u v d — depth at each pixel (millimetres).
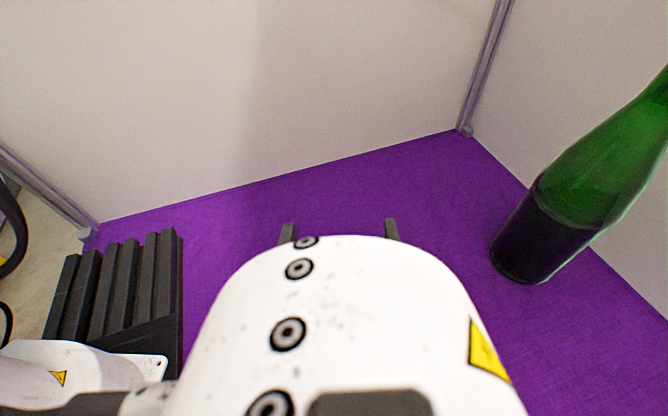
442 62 505
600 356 349
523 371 342
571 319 377
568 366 344
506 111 519
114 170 447
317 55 423
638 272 388
